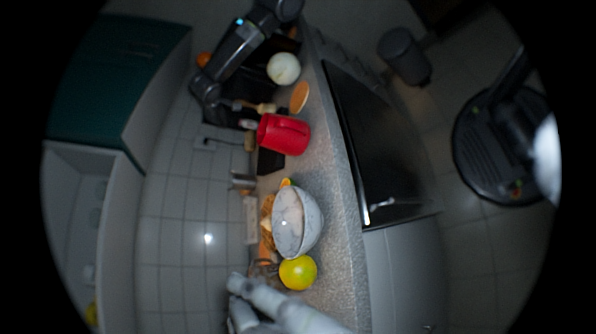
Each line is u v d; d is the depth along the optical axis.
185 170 0.662
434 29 0.722
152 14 0.468
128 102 0.342
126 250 0.368
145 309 0.361
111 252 0.277
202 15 0.583
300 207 0.332
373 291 0.271
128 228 0.398
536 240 0.274
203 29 0.660
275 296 0.088
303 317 0.070
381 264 0.311
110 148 0.328
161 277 0.452
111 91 0.314
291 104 0.462
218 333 0.468
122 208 0.362
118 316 0.228
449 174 0.715
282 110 0.473
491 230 0.477
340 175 0.275
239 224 0.718
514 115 0.265
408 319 0.298
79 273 0.246
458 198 0.656
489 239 0.476
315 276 0.255
